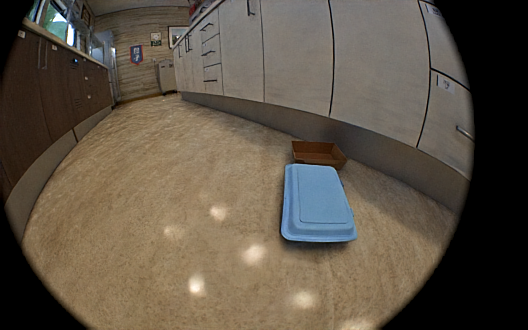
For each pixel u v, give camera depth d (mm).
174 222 280
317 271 152
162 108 1636
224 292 142
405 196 206
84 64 882
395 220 166
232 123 909
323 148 503
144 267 165
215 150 595
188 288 144
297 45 460
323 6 300
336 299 86
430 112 126
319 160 399
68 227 168
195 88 1485
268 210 307
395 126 248
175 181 418
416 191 192
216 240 243
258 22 562
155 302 104
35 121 230
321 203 233
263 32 565
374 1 146
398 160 277
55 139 423
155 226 263
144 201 332
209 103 1422
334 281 121
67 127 589
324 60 397
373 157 369
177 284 148
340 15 272
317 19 345
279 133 724
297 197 262
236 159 524
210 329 74
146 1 2216
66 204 236
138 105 2290
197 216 300
